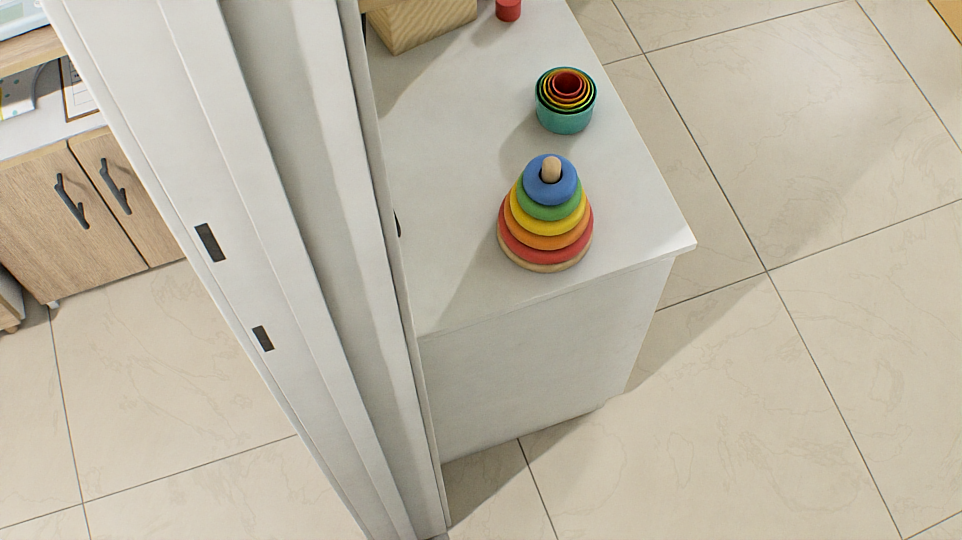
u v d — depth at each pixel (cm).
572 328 130.4
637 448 170.7
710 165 198.3
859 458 168.7
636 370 177.6
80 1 38.5
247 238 60.0
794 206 193.5
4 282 166.8
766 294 184.4
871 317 181.8
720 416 173.2
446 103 129.9
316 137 53.4
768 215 192.6
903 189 195.3
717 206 193.7
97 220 162.0
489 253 119.3
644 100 206.1
